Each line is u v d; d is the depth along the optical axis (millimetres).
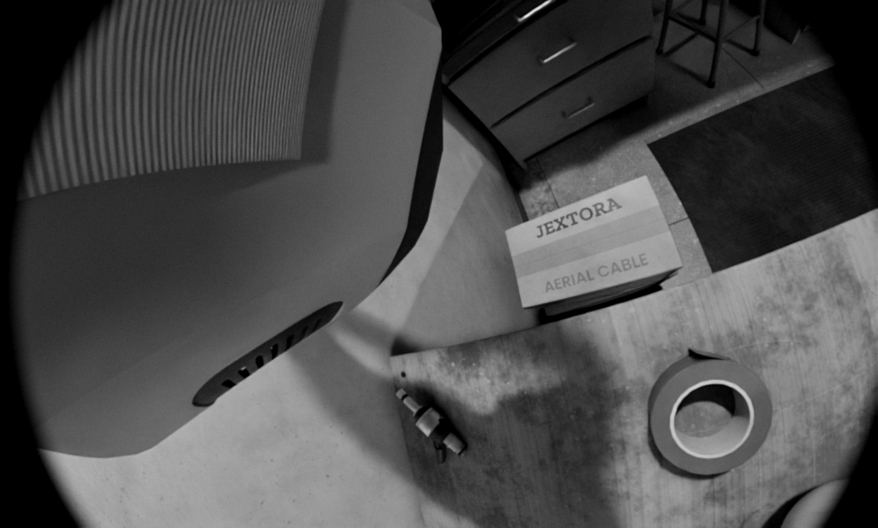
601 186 756
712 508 64
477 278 436
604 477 104
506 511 137
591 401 117
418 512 190
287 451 136
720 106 471
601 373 116
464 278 401
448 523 166
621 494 96
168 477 73
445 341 313
